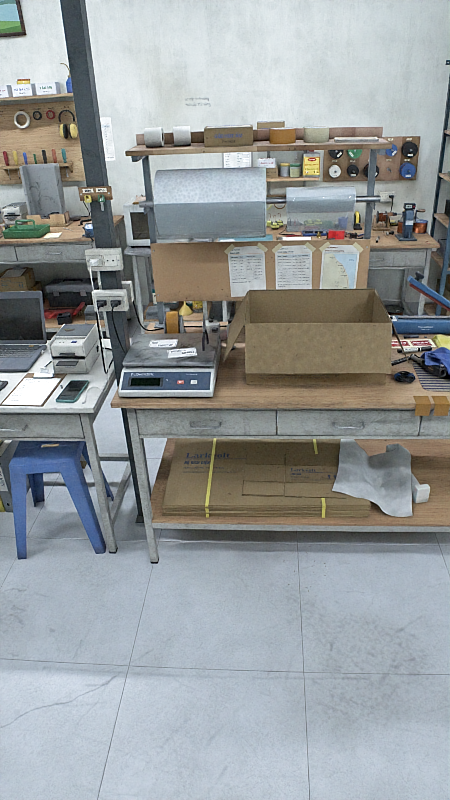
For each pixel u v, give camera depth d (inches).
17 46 144.93
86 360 83.03
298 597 82.59
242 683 70.85
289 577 86.02
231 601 82.41
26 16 141.15
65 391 78.87
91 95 65.10
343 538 92.85
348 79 144.68
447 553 88.88
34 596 84.25
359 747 63.12
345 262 87.10
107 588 85.29
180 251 87.85
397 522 82.31
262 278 89.28
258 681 71.02
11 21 141.13
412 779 59.71
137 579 86.70
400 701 67.77
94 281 170.75
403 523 82.07
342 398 71.28
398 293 174.09
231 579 86.10
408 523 82.03
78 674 72.60
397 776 60.08
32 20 141.58
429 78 143.20
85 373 84.37
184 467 92.12
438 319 87.15
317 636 76.57
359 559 88.65
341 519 83.38
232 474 90.05
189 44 142.73
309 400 71.14
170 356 75.22
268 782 60.20
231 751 63.35
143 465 79.53
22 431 78.54
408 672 71.15
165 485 91.95
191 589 84.65
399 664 72.23
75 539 94.82
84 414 77.79
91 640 77.18
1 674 72.76
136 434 76.58
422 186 157.33
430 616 78.56
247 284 89.95
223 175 76.48
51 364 87.55
